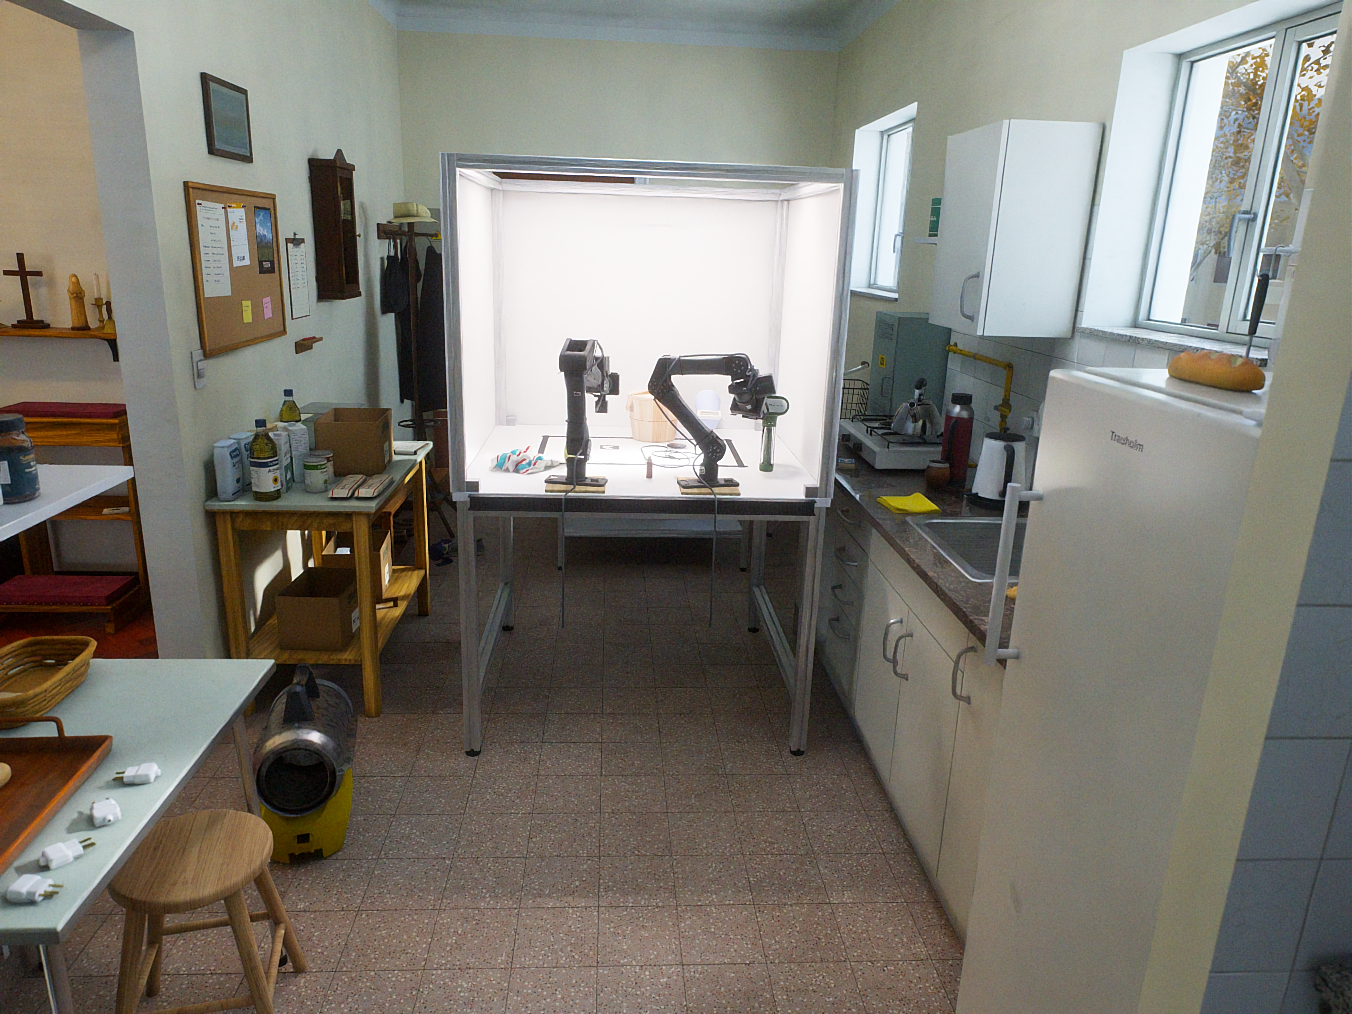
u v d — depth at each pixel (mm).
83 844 1346
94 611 3747
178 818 1898
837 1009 2040
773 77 5701
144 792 1475
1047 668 1556
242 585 3087
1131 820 1302
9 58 3659
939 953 2214
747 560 4949
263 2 3407
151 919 1915
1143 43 2409
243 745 1919
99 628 3841
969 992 1865
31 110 3715
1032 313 2714
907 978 2134
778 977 2123
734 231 3607
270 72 3486
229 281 3111
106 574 4254
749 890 2408
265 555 3509
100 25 2428
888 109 4633
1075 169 2608
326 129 4178
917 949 2224
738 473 3074
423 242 5653
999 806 1737
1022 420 2927
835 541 3293
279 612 3159
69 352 3983
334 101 4291
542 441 3460
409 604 4202
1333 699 952
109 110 2540
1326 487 885
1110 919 1352
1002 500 2792
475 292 3124
